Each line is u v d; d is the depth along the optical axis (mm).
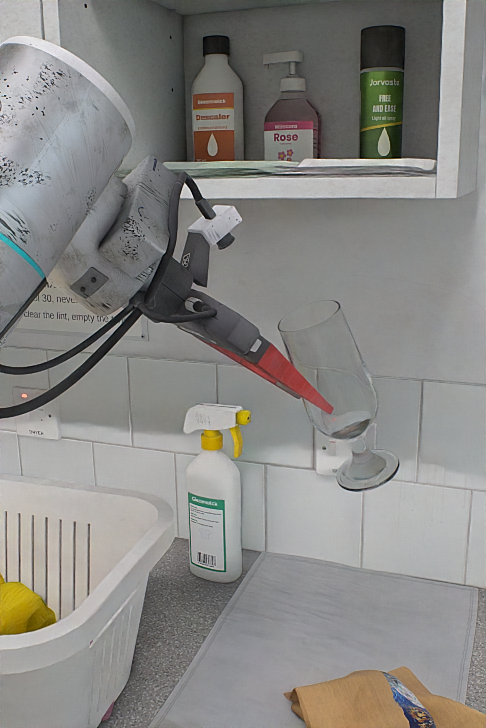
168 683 836
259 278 1027
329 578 1051
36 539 911
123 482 1188
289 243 999
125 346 1132
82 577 895
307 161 796
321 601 994
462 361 956
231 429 989
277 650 892
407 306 964
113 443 1175
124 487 1190
